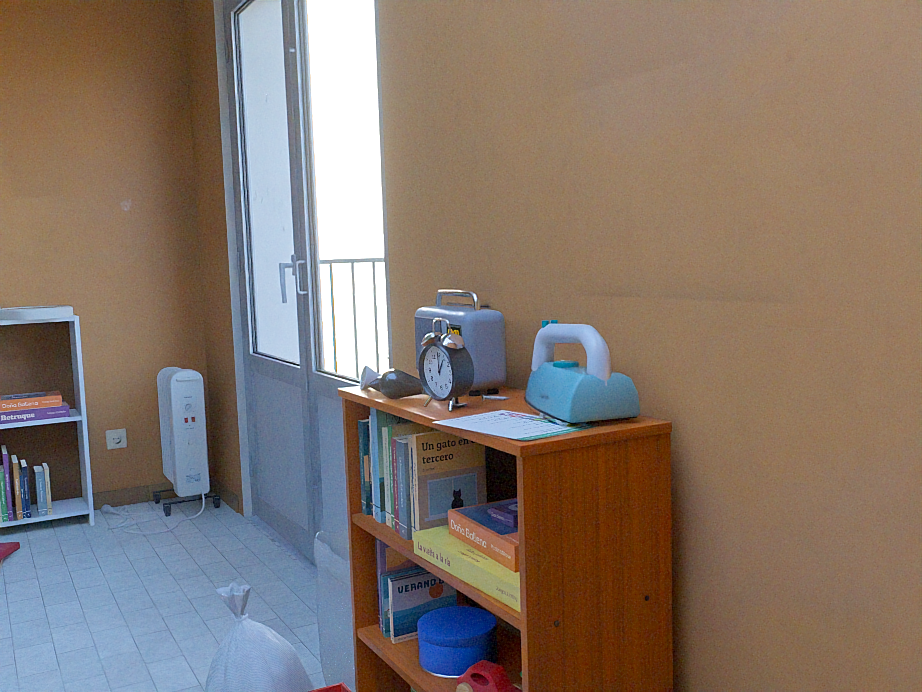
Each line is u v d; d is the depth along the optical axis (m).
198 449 3.735
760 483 1.232
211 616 2.672
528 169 1.669
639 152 1.396
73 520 3.731
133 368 3.923
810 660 1.180
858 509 1.097
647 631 1.338
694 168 1.295
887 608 1.073
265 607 2.728
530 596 1.228
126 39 3.810
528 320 1.709
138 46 3.836
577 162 1.537
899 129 1.011
